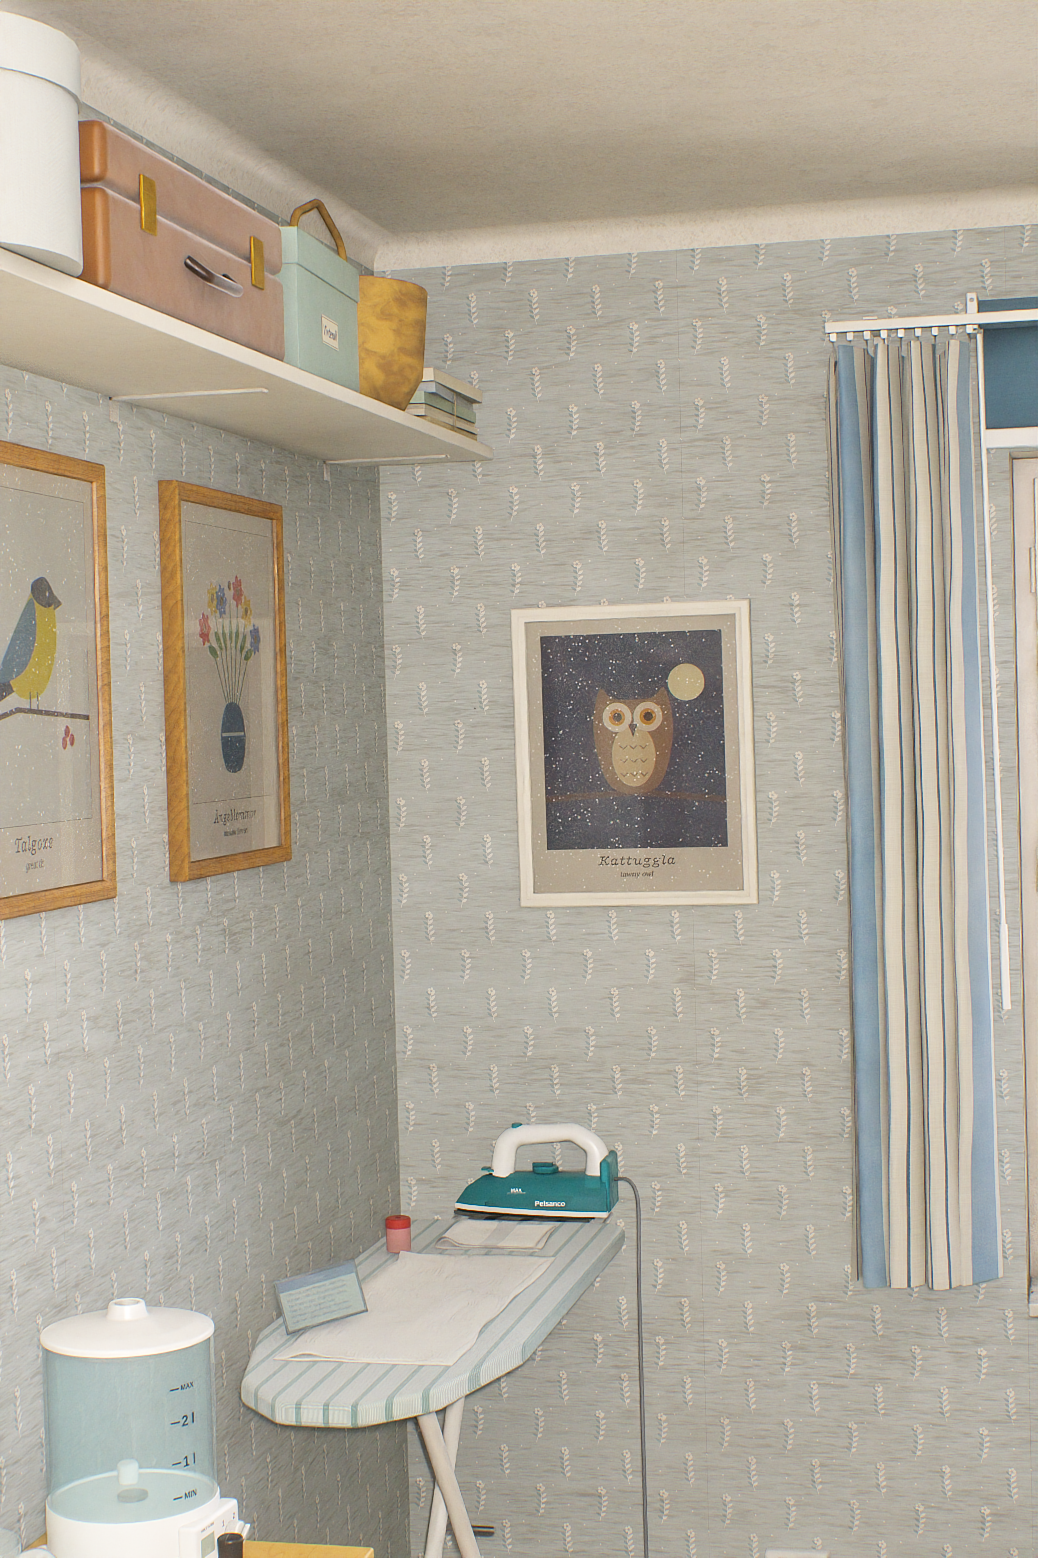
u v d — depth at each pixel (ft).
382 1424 13.106
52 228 7.007
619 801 13.106
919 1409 12.897
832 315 12.804
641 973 13.167
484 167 11.613
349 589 12.826
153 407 10.083
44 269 7.191
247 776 11.062
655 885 13.077
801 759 12.924
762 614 12.945
